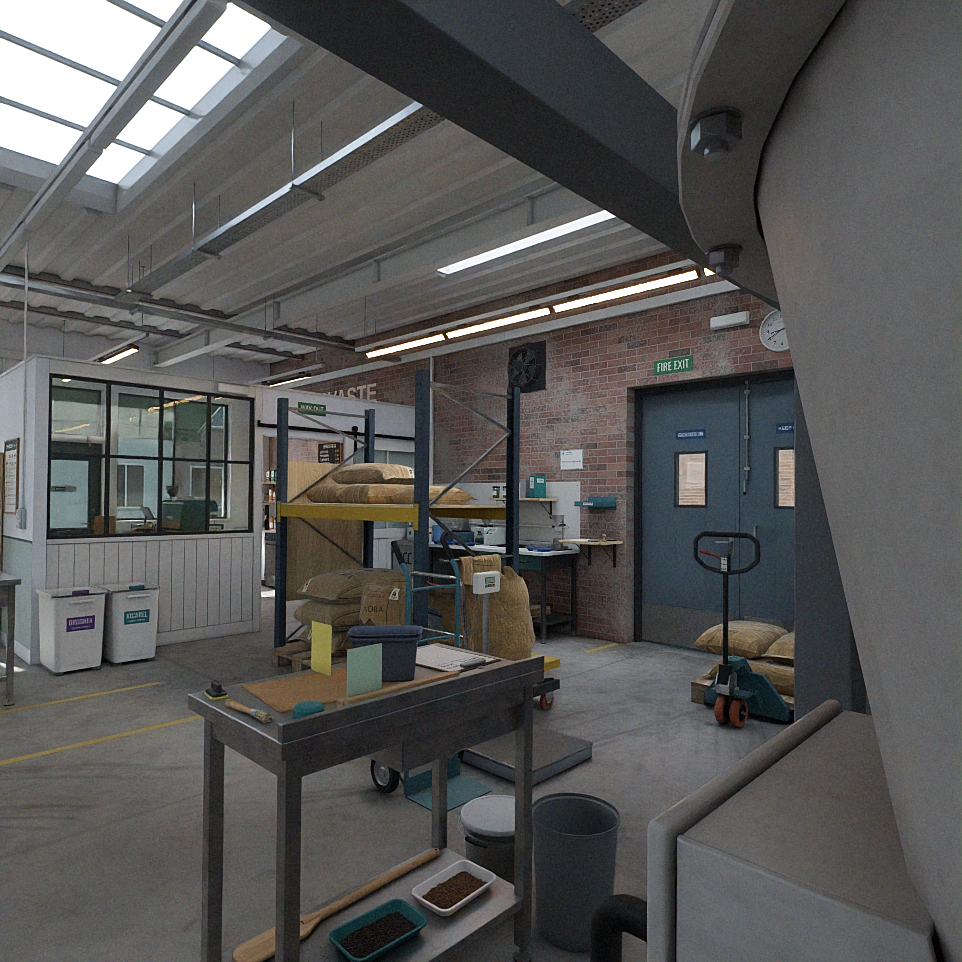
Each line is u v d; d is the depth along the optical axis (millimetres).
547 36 284
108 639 5537
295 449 10927
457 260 5536
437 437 8455
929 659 154
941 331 129
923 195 127
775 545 5671
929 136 123
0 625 6334
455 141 4330
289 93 3773
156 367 10189
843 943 192
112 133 2763
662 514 6427
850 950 190
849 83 142
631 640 6545
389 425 8202
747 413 5838
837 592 598
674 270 4568
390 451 8211
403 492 5151
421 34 241
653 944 230
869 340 153
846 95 144
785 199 186
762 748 302
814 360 189
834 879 205
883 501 160
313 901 2306
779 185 189
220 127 4188
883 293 144
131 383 6078
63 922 2181
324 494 5655
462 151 4423
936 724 156
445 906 1941
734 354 5748
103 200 5438
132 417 11107
